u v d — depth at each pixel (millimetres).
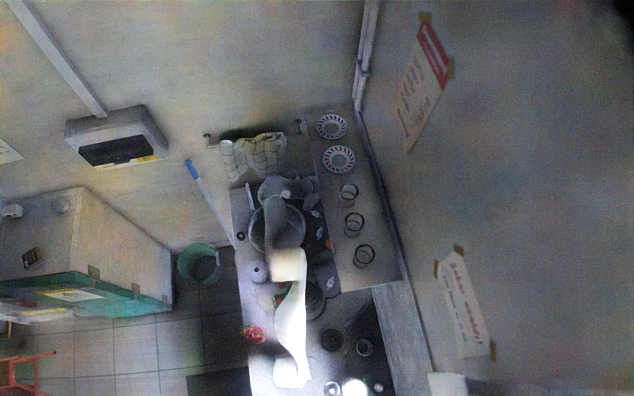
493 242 512
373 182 1126
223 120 1209
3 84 813
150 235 2050
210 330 2211
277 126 1305
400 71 770
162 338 2177
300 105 1217
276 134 1257
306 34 932
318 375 1314
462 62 509
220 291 2326
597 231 306
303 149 1491
